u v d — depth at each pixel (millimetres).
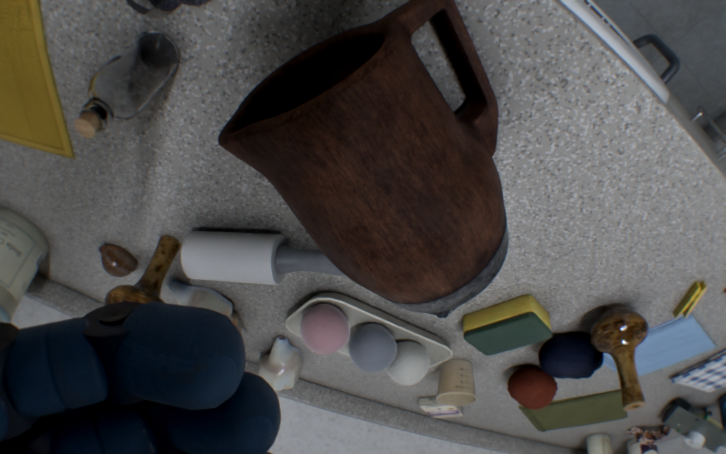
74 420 56
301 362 649
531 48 266
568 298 479
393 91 198
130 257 498
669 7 956
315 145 199
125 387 54
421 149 215
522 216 386
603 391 692
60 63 299
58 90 320
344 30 272
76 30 276
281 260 416
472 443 856
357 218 226
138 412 61
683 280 434
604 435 894
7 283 430
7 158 390
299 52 287
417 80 212
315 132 194
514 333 487
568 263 431
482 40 267
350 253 246
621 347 445
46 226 480
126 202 427
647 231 382
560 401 730
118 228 464
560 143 321
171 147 363
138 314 56
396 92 199
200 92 317
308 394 734
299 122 190
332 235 241
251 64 296
